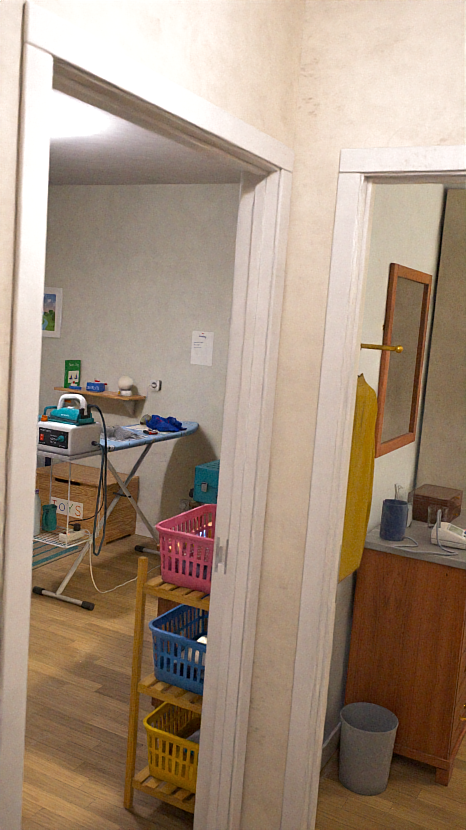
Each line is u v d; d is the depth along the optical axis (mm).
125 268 5488
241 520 2058
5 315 1161
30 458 1232
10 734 1273
